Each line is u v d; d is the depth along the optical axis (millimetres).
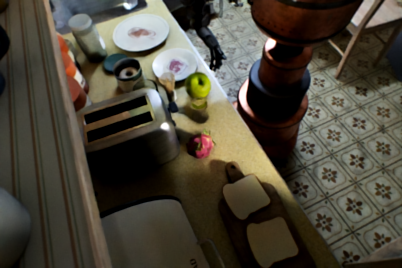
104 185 753
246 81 1470
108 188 747
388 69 2089
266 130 1360
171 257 513
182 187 735
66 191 230
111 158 636
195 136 738
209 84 840
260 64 1200
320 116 1894
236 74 2167
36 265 200
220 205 683
